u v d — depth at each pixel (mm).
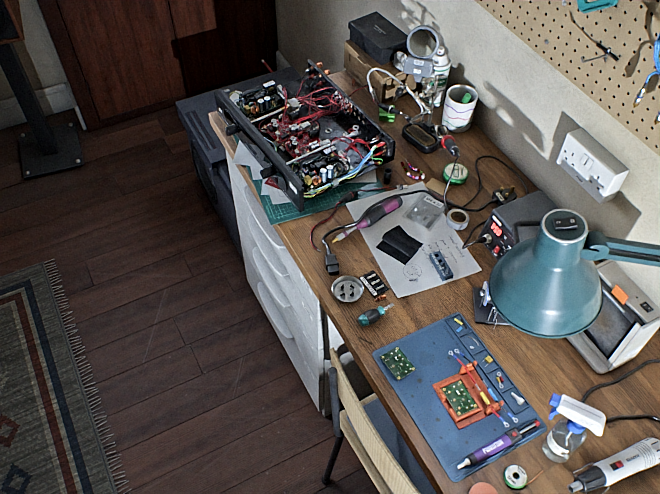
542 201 1429
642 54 1146
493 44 1543
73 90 2591
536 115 1499
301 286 1540
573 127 1404
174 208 2513
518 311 820
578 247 752
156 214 2492
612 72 1221
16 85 2369
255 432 1962
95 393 2032
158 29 2577
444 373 1271
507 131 1621
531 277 797
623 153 1302
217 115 1736
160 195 2553
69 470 1877
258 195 1556
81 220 2467
